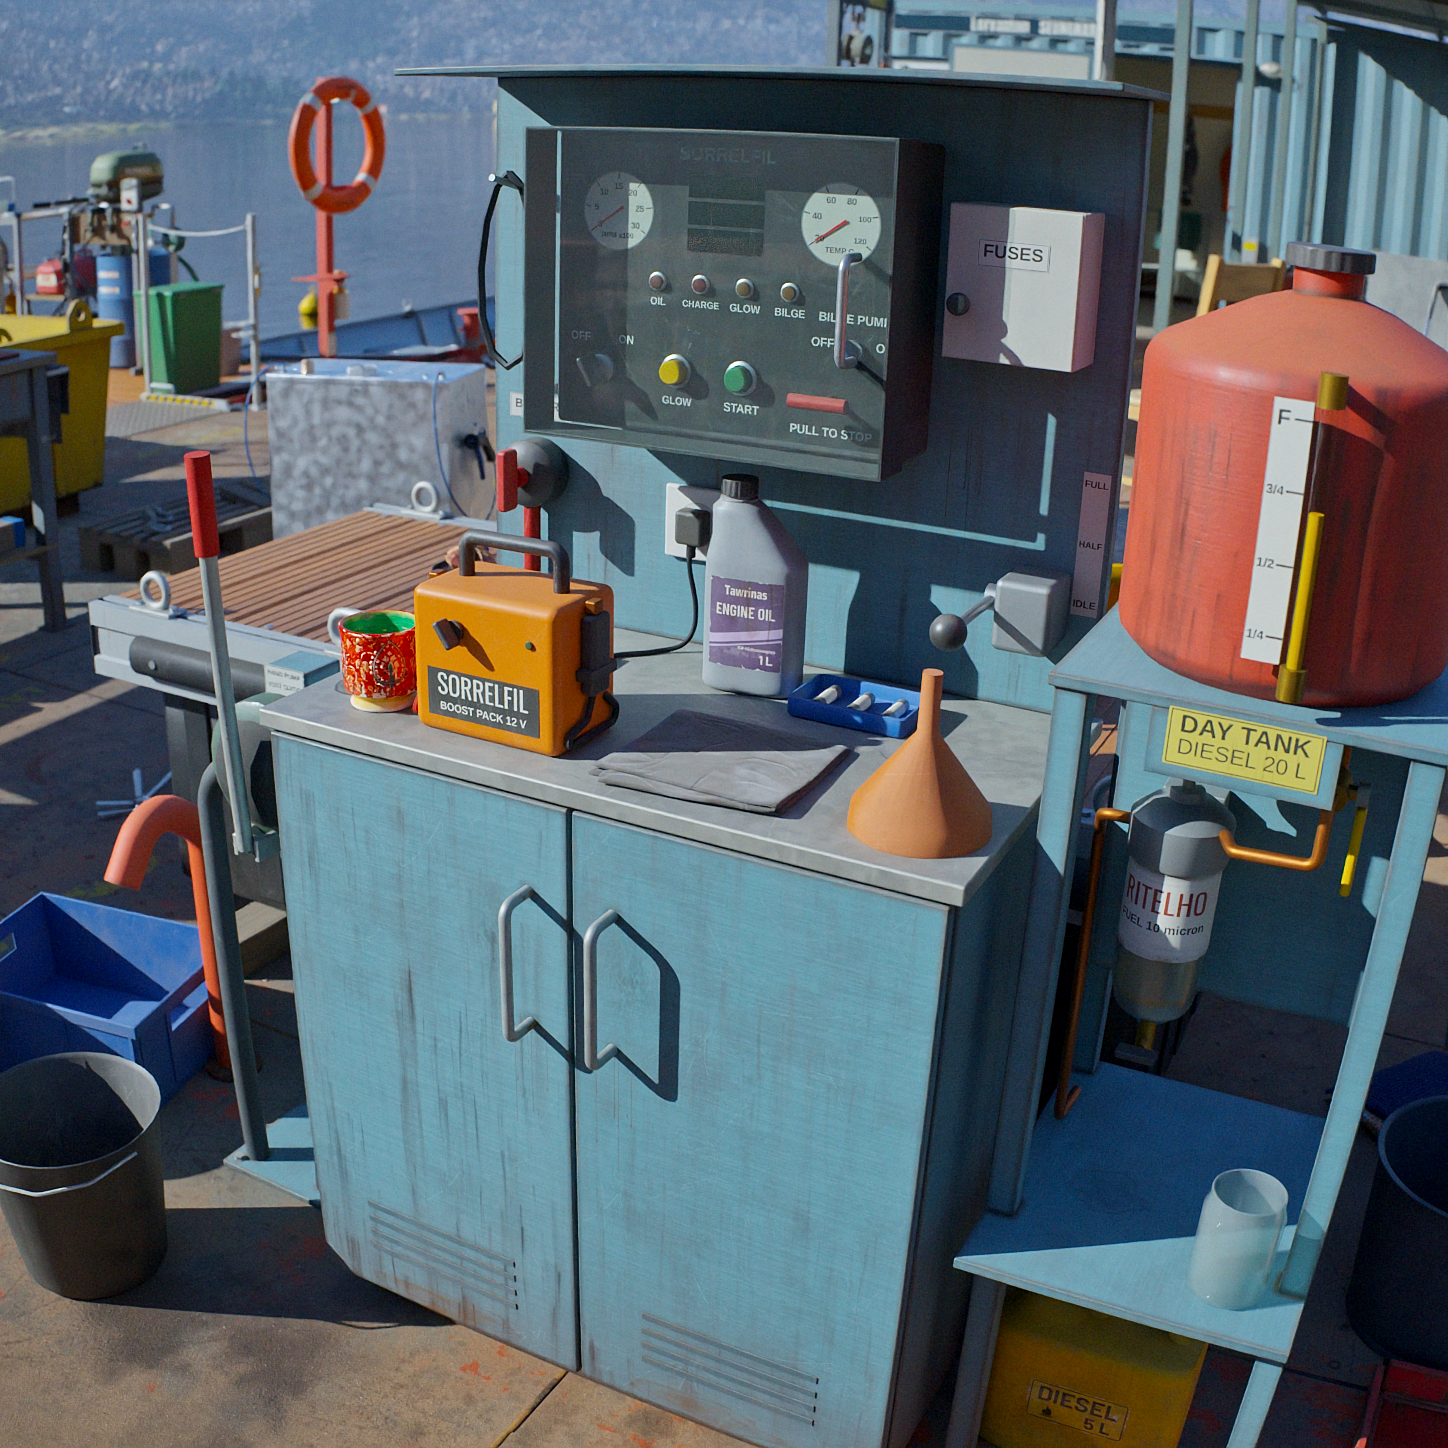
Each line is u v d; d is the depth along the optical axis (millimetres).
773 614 1627
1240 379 1171
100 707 3771
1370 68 9920
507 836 1496
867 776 1486
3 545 4141
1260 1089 2410
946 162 1505
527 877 1501
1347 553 1176
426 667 1532
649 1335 1641
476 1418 1739
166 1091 2277
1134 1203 1522
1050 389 1535
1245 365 1171
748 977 1417
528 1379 1806
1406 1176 1957
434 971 1604
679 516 1740
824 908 1355
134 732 3631
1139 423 1316
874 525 1673
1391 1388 1763
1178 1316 1363
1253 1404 1442
